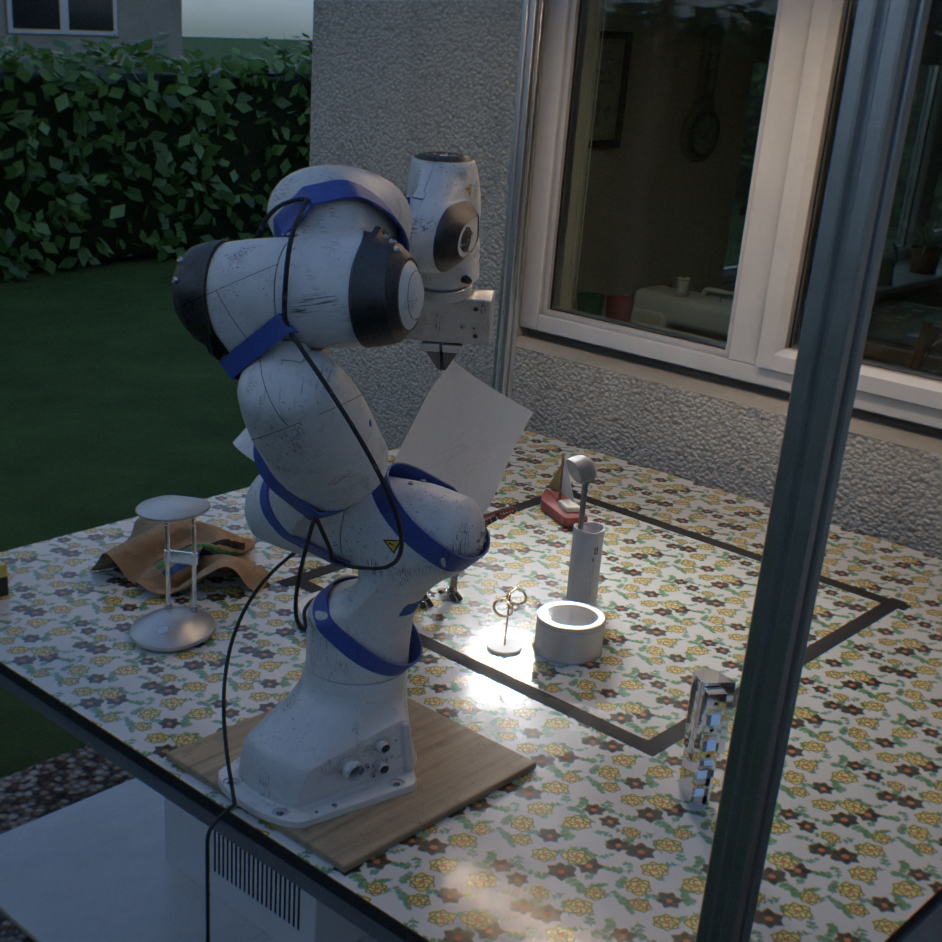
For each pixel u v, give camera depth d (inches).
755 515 93.32
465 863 53.67
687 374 106.43
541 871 53.44
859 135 30.92
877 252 31.93
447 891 51.92
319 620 55.63
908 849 56.23
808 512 33.97
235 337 46.02
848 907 52.31
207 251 45.99
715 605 78.61
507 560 83.35
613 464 102.23
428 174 60.81
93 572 78.33
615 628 74.95
